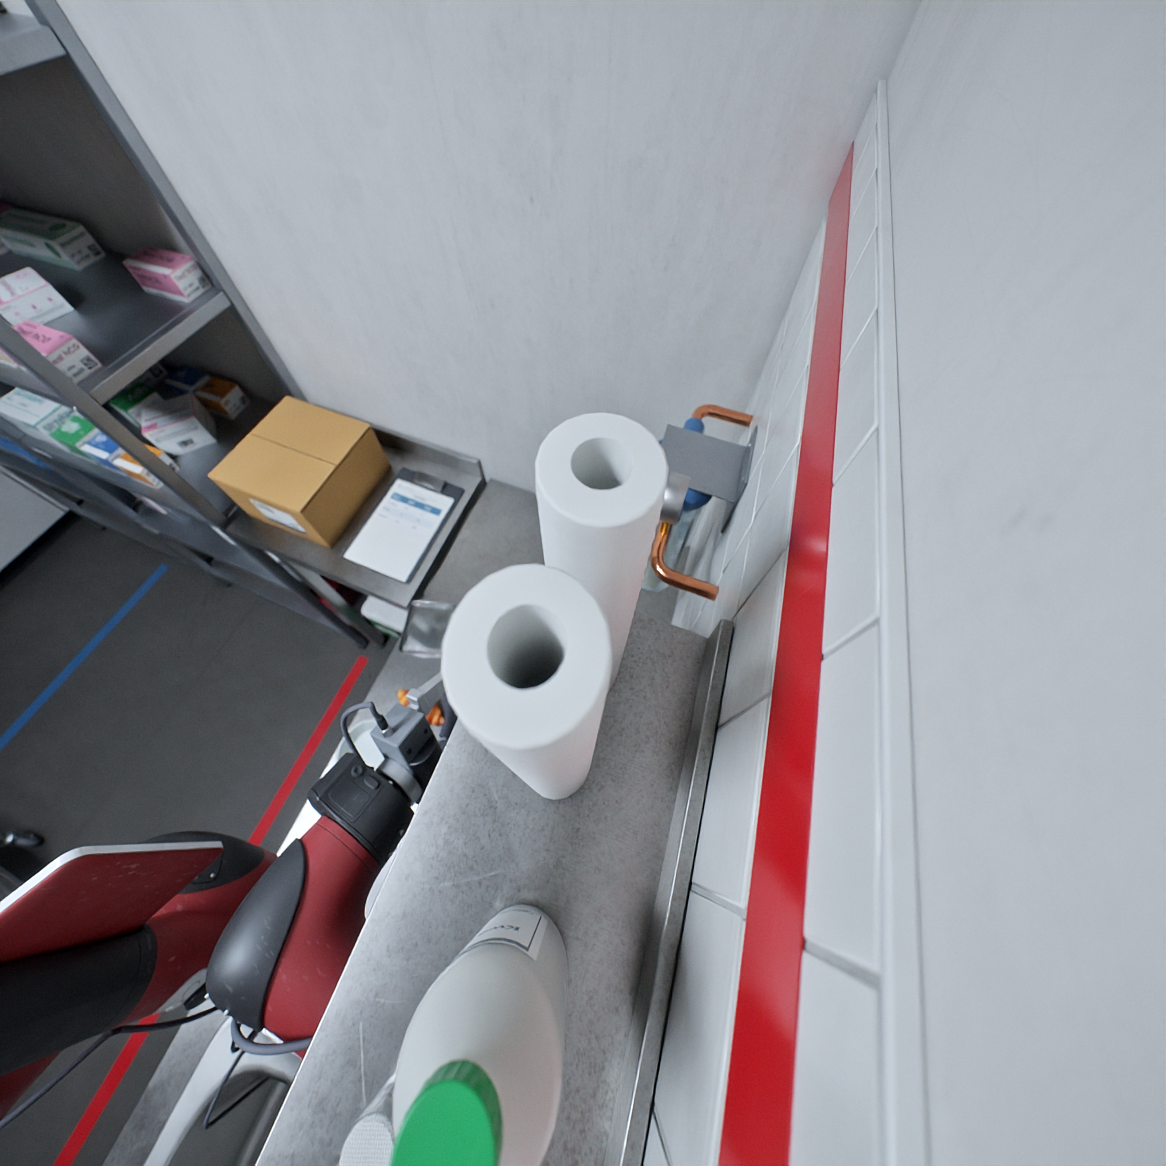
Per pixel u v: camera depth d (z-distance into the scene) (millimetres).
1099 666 82
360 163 682
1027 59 172
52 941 344
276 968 326
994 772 97
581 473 192
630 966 288
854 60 419
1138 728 73
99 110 754
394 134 630
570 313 743
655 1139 212
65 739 1737
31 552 2123
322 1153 248
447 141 610
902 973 100
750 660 286
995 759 98
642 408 840
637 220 596
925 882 107
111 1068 1290
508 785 340
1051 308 121
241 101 678
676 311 671
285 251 879
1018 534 110
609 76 495
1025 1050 76
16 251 1066
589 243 643
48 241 992
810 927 136
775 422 442
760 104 466
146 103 743
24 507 2012
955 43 259
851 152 450
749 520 429
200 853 424
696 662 390
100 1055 1303
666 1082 218
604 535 163
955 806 105
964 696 112
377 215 739
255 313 1070
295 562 1119
